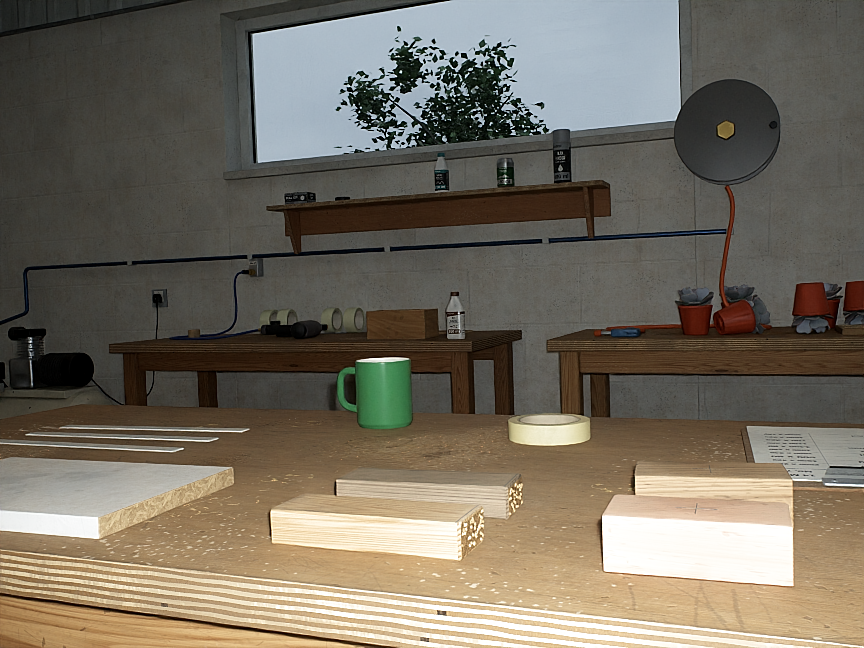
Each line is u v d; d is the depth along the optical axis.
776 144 2.828
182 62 3.895
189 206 3.923
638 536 0.575
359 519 0.647
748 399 3.065
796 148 2.962
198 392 3.814
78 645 0.722
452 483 0.743
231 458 1.036
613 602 0.530
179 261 3.916
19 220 4.314
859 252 2.907
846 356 2.428
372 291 3.599
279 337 3.399
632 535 0.576
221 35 3.816
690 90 3.191
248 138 3.920
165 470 0.889
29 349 3.880
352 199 3.433
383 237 3.567
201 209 3.899
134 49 3.991
